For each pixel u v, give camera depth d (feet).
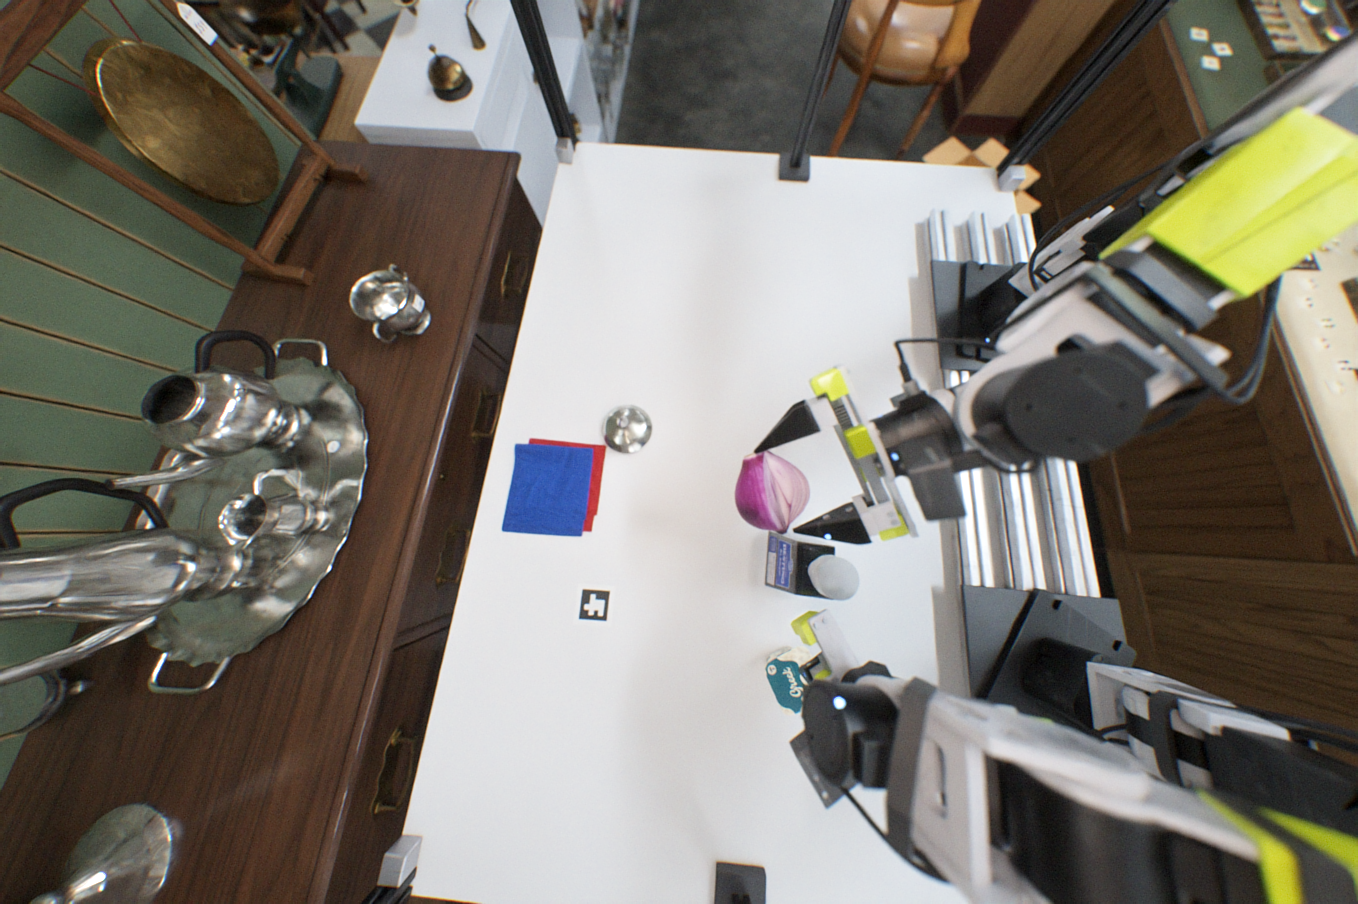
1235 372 3.254
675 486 1.687
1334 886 0.399
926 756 0.671
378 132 2.351
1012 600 1.443
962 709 0.669
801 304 1.929
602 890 1.315
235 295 2.008
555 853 1.343
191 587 1.457
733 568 1.594
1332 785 0.657
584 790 1.392
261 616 1.581
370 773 1.610
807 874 1.323
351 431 1.793
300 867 1.367
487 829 1.363
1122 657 1.363
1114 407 0.543
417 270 2.042
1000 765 0.657
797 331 1.888
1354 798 0.631
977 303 1.754
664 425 1.763
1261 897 0.430
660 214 2.086
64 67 1.453
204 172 1.651
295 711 1.497
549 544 1.624
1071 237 1.246
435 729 1.446
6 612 1.097
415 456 1.769
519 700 1.470
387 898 1.218
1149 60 4.108
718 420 1.768
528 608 1.558
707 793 1.387
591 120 4.668
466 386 2.057
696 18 6.963
